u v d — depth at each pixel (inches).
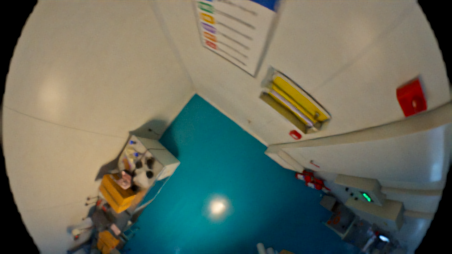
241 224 78.78
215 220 79.29
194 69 59.22
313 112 27.78
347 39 10.59
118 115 45.22
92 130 35.25
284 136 55.50
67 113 22.09
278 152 63.72
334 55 14.07
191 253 73.74
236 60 32.50
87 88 26.09
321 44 14.33
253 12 16.89
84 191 39.66
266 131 67.17
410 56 3.70
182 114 90.87
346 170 30.48
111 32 23.02
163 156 68.24
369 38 7.86
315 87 22.21
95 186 47.73
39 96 10.07
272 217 79.42
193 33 32.99
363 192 27.29
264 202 81.43
